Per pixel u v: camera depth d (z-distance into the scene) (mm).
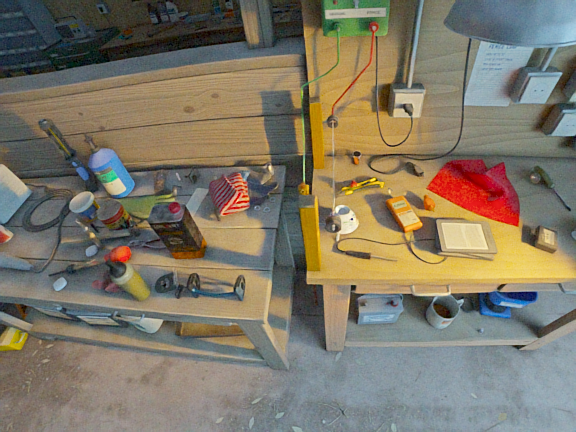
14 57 3004
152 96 1001
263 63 886
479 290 868
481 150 1038
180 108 1037
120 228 1015
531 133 954
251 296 840
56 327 1528
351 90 919
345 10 673
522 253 781
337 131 1046
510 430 1185
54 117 1088
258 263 909
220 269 908
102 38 2736
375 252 843
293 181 1285
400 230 882
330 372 1454
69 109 1055
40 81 1043
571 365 1313
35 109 1062
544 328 1207
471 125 963
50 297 896
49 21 2856
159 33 2610
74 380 1520
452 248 793
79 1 2776
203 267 921
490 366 1364
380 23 688
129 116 1072
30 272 972
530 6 421
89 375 1533
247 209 1054
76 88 978
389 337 1345
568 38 430
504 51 760
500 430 1190
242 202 1033
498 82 832
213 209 1071
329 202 981
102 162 1037
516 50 754
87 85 968
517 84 812
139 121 1089
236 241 970
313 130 960
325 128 1041
